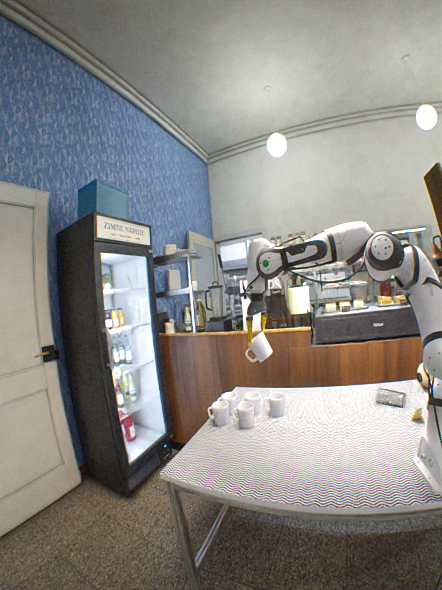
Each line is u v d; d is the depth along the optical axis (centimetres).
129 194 246.6
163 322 232.5
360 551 83.4
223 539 108.6
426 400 84.3
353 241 70.4
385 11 144.8
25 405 123.4
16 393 118.1
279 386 161.1
